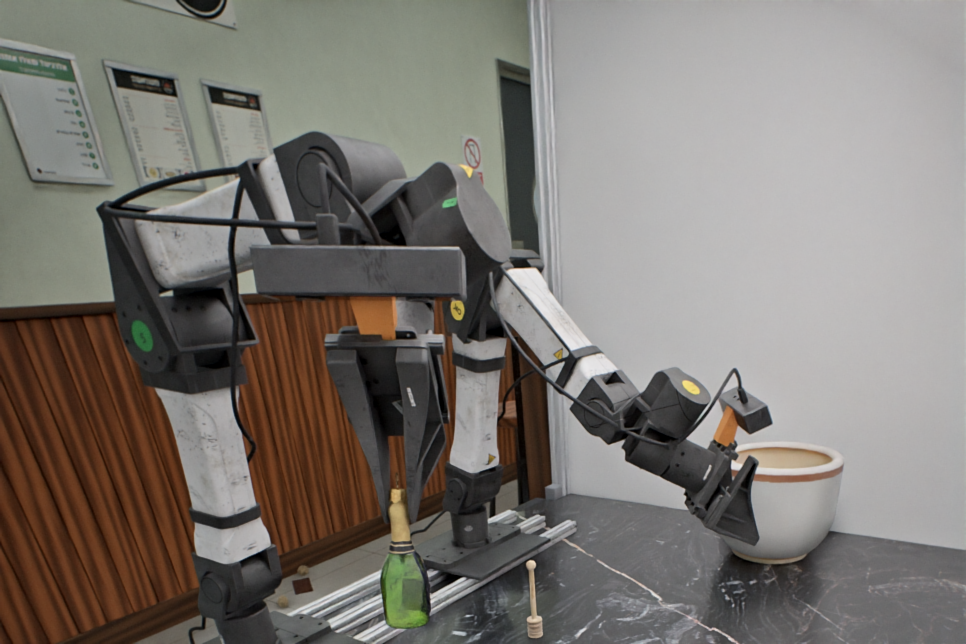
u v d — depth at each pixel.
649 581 1.043
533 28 1.086
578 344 0.834
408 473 0.485
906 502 1.109
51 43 1.905
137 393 2.293
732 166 1.039
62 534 2.201
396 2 2.778
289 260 0.386
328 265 0.388
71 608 2.275
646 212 1.138
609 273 1.220
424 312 0.490
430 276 0.393
